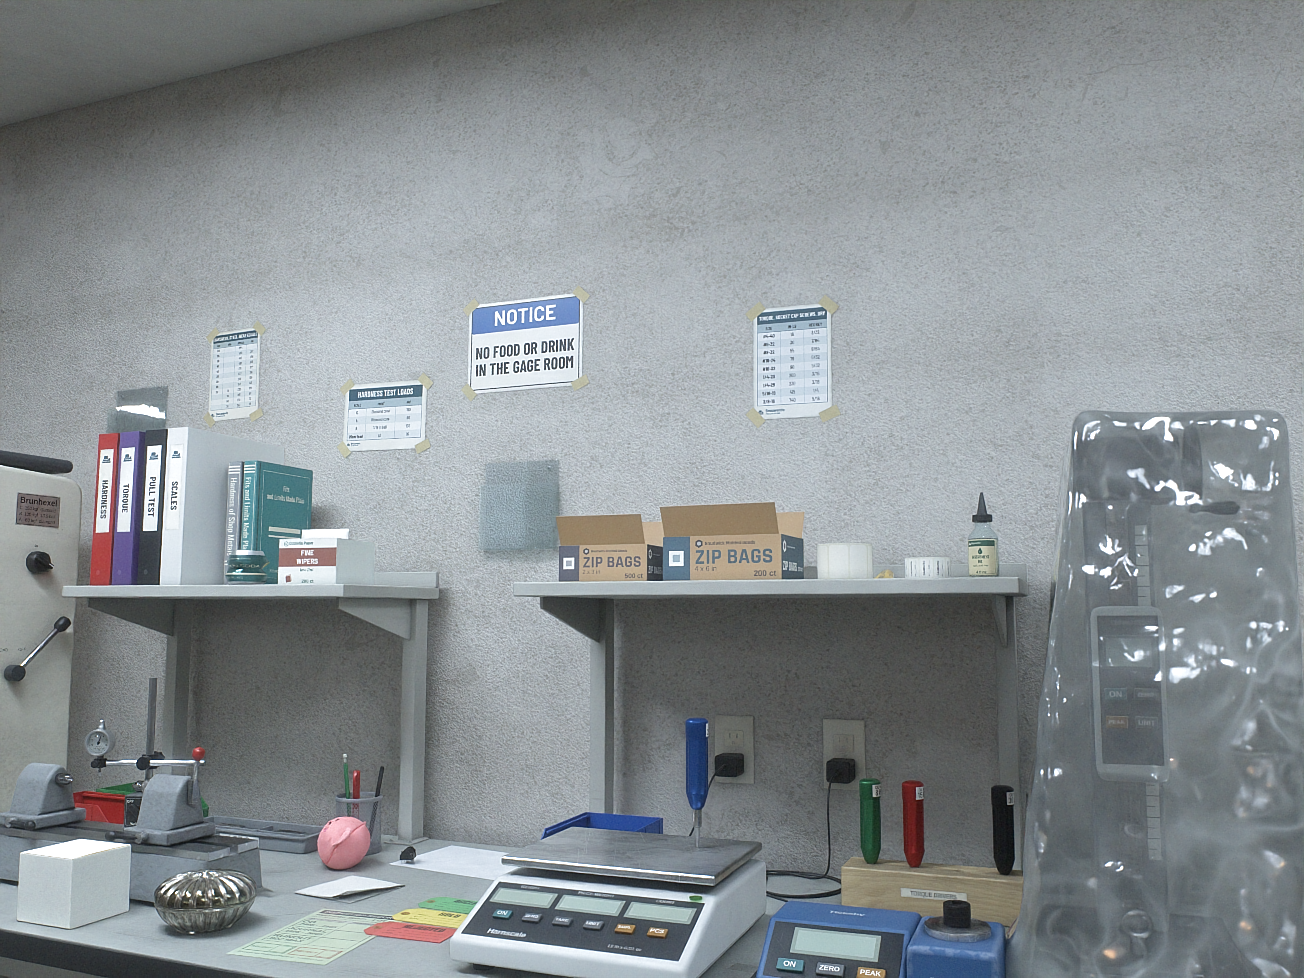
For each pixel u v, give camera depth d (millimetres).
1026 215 1747
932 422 1766
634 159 2023
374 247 2224
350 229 2252
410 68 2242
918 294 1798
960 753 1693
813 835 1763
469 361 2106
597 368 2003
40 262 2596
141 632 2343
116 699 2350
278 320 2296
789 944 1123
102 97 2565
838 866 1743
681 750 1862
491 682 2012
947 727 1705
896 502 1774
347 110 2291
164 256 2442
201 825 1590
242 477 2002
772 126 1928
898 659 1745
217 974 1248
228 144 2408
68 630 2193
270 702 2194
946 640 1720
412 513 2117
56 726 2156
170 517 1946
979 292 1761
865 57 1878
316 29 2274
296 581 1877
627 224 2013
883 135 1850
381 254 2215
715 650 1860
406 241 2195
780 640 1820
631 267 2000
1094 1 1743
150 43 2321
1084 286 1702
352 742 2111
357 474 2176
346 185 2269
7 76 2454
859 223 1849
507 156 2128
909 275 1807
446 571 2074
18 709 2077
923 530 1753
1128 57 1714
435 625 2070
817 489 1825
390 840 1950
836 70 1895
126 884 1478
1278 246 1604
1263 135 1628
